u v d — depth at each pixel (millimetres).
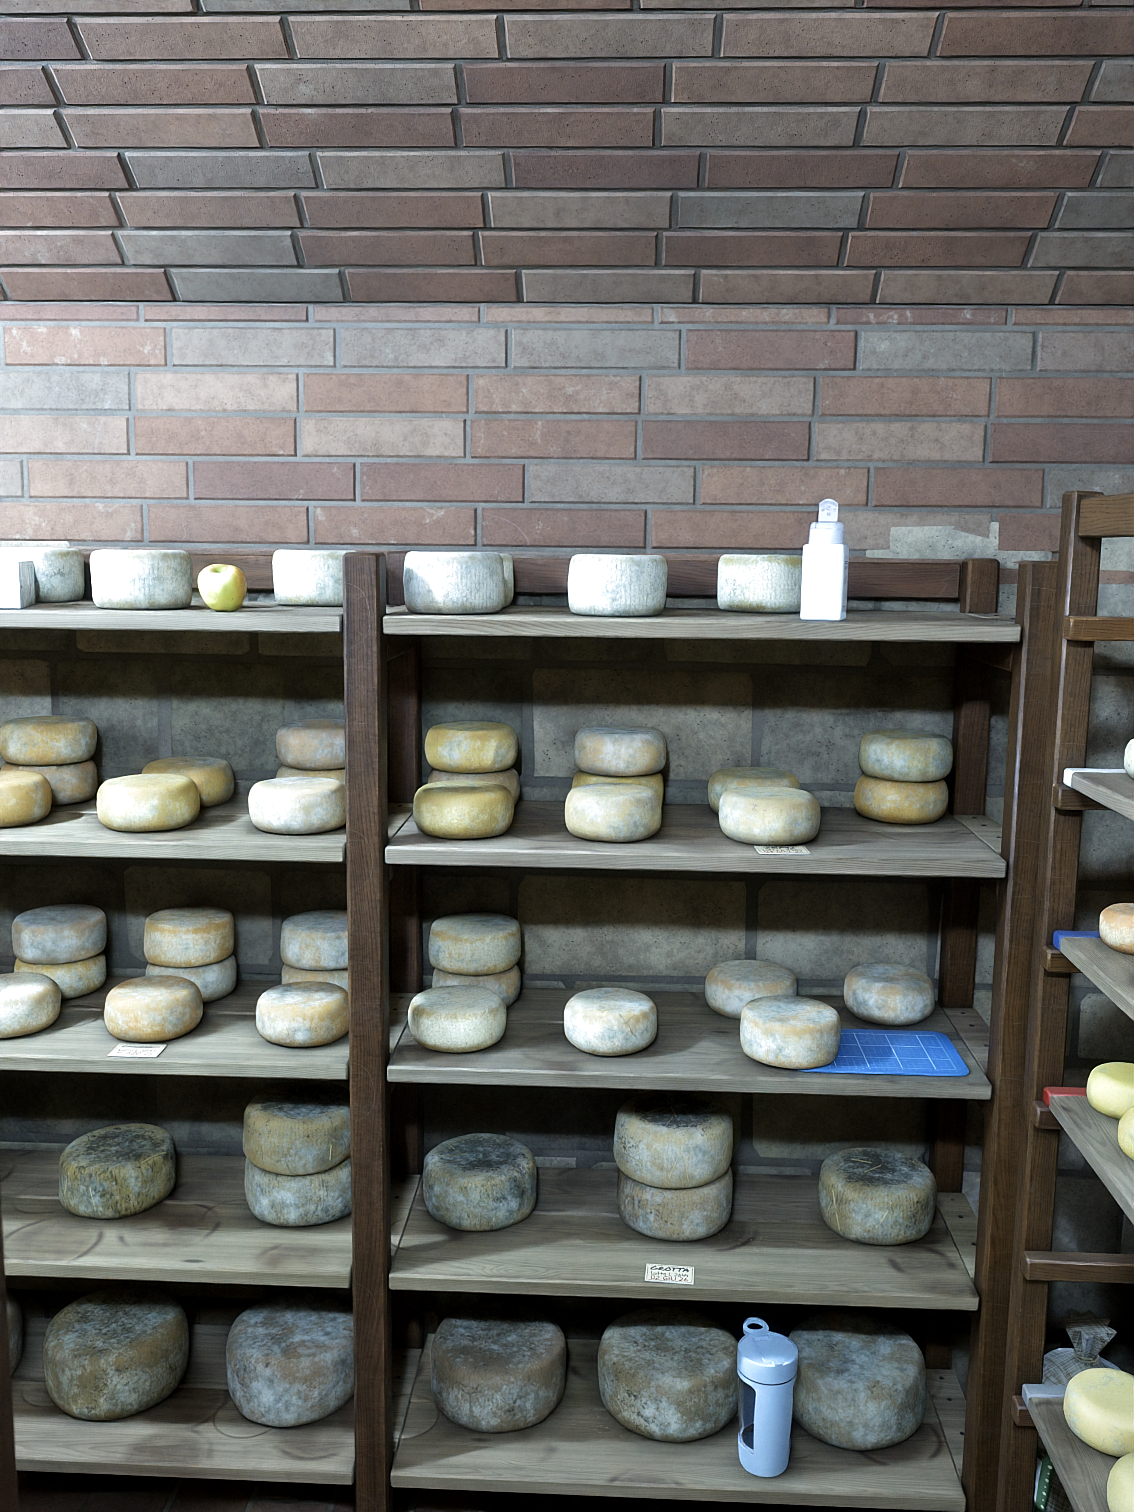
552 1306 2486
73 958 2264
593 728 2228
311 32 1794
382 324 2236
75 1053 2049
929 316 2190
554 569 2258
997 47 1778
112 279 2205
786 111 1883
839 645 2275
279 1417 2206
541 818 2176
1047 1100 1792
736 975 2246
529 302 2218
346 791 1954
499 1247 2149
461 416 2252
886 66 1814
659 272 2151
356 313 2232
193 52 1829
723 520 2254
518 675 2311
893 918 2343
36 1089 2468
